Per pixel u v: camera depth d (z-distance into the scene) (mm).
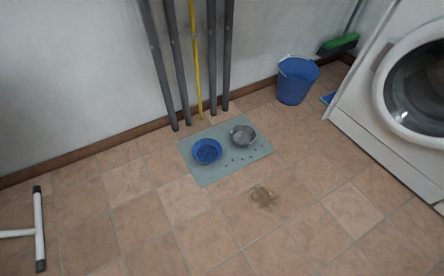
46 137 873
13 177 920
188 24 830
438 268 777
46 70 702
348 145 1108
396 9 737
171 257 790
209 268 769
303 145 1105
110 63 788
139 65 851
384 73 809
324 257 793
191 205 910
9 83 679
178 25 813
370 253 803
